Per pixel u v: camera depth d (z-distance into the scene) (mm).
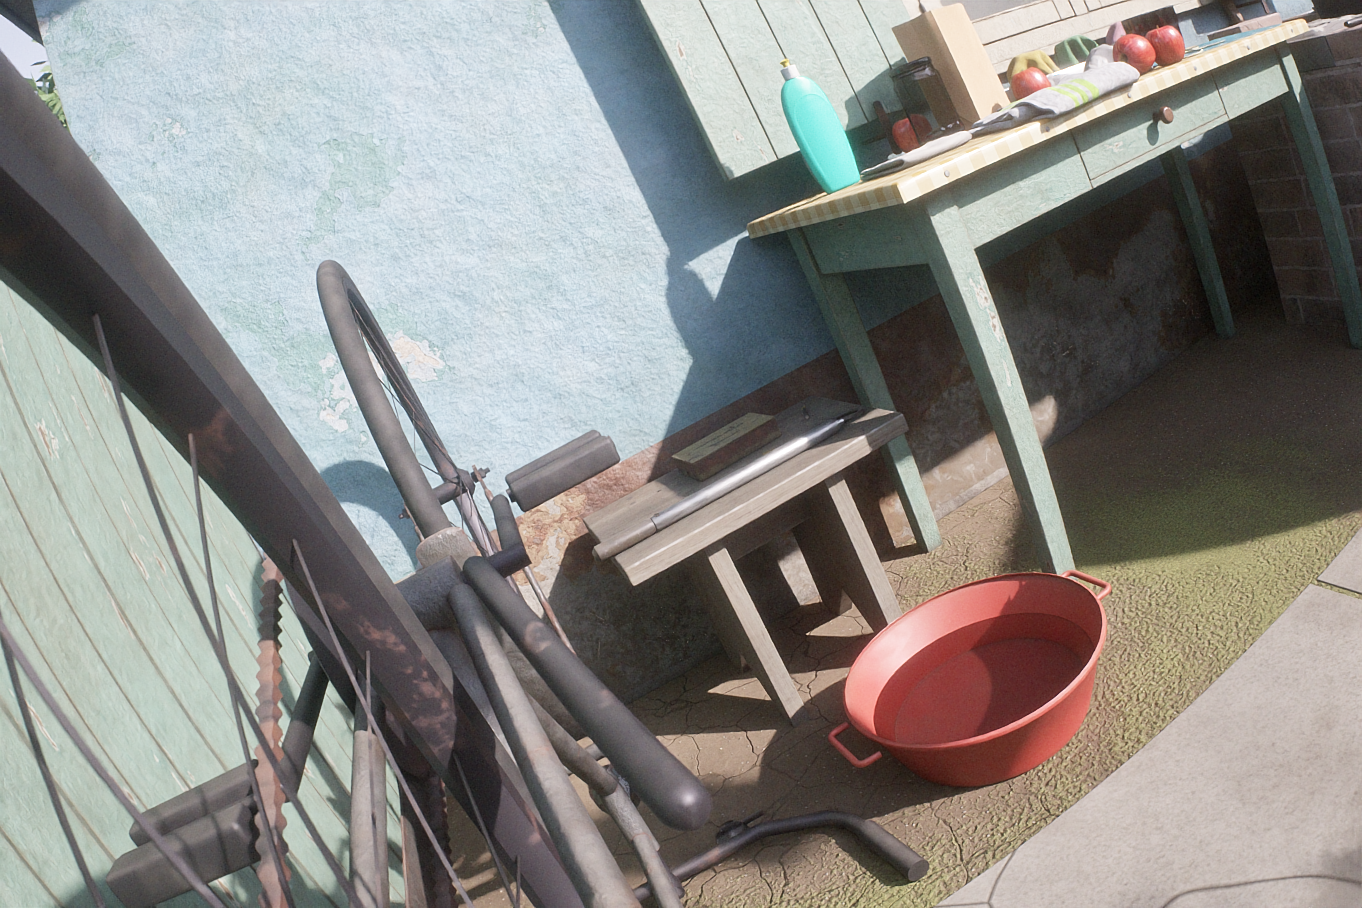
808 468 1356
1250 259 2111
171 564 1086
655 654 1755
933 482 1882
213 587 232
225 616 1196
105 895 538
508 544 531
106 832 597
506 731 353
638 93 1612
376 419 839
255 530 303
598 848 273
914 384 1841
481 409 1608
